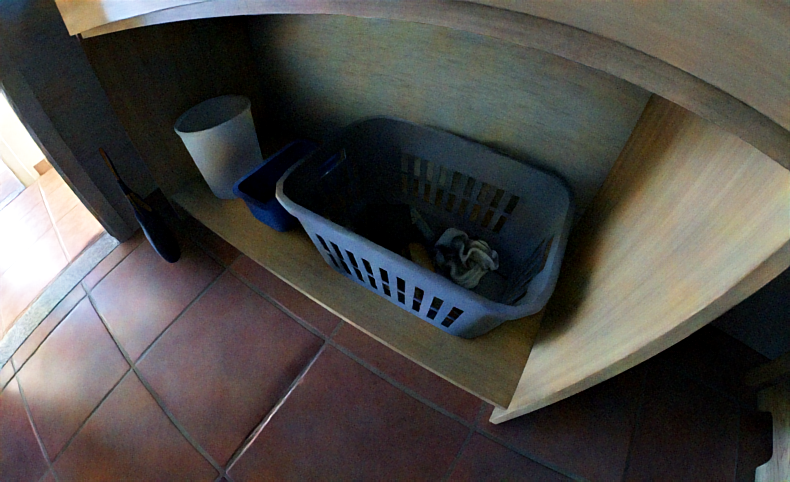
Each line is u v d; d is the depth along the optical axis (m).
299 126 1.123
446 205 0.816
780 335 0.498
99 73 0.555
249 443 0.596
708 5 0.062
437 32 0.610
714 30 0.067
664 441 0.551
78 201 1.136
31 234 1.003
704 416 0.569
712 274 0.163
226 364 0.711
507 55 0.567
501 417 0.568
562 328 0.488
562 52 0.132
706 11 0.064
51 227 1.030
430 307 0.576
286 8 0.198
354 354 0.742
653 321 0.223
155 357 0.706
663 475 0.499
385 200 0.834
